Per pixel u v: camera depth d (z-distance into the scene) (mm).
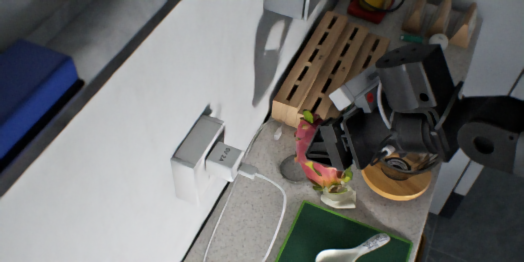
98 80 311
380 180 878
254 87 862
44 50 295
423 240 947
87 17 355
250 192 894
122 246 593
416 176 884
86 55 331
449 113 584
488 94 1381
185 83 598
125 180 542
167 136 603
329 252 809
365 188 903
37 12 323
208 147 647
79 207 475
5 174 264
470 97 595
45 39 334
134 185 567
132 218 592
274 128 986
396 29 1175
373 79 669
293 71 1006
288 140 968
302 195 892
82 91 301
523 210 1874
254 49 792
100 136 466
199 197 693
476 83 1373
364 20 1194
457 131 595
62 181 435
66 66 292
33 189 402
